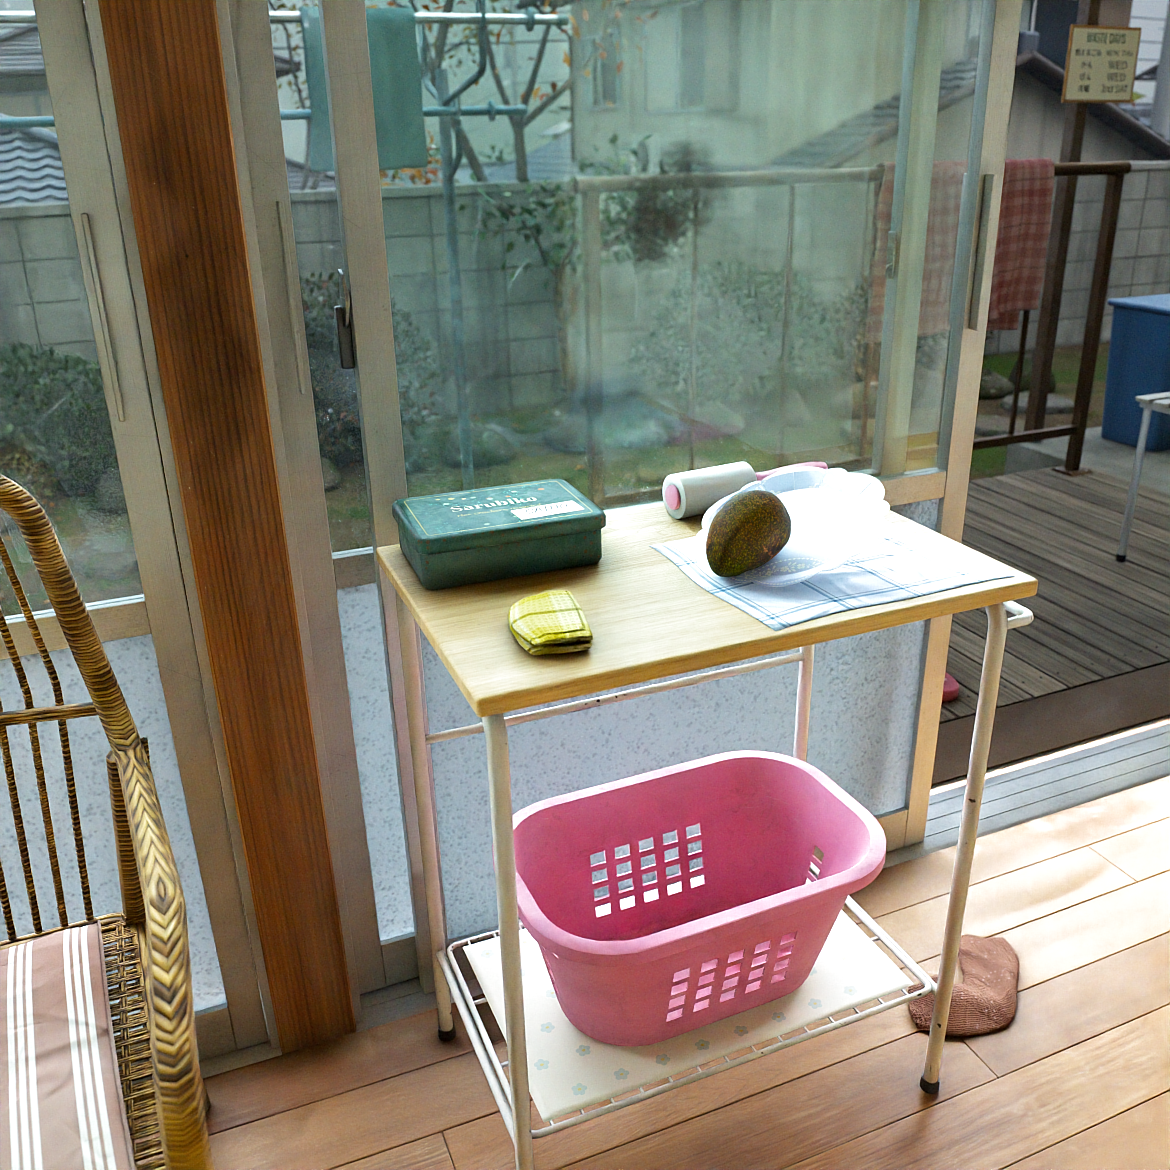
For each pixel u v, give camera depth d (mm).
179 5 947
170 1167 655
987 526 3193
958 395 1475
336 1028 1420
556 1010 1253
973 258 1404
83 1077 876
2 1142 809
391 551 1156
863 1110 1299
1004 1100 1305
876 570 1073
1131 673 2315
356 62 1040
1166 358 3750
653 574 1078
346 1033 1430
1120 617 2581
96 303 1027
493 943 1361
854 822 1266
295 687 1225
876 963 1311
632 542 1164
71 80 954
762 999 1242
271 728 1231
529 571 1078
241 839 1279
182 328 1044
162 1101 659
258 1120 1307
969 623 2570
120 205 995
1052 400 5967
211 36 965
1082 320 7624
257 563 1157
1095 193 7269
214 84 980
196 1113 662
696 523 1216
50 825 1078
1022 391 6290
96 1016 945
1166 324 3718
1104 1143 1243
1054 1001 1453
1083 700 2211
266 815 1268
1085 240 7379
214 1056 1394
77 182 985
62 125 964
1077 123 3608
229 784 1247
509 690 859
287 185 1089
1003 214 3169
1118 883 1678
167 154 986
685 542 1158
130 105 960
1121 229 7477
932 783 1945
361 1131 1288
